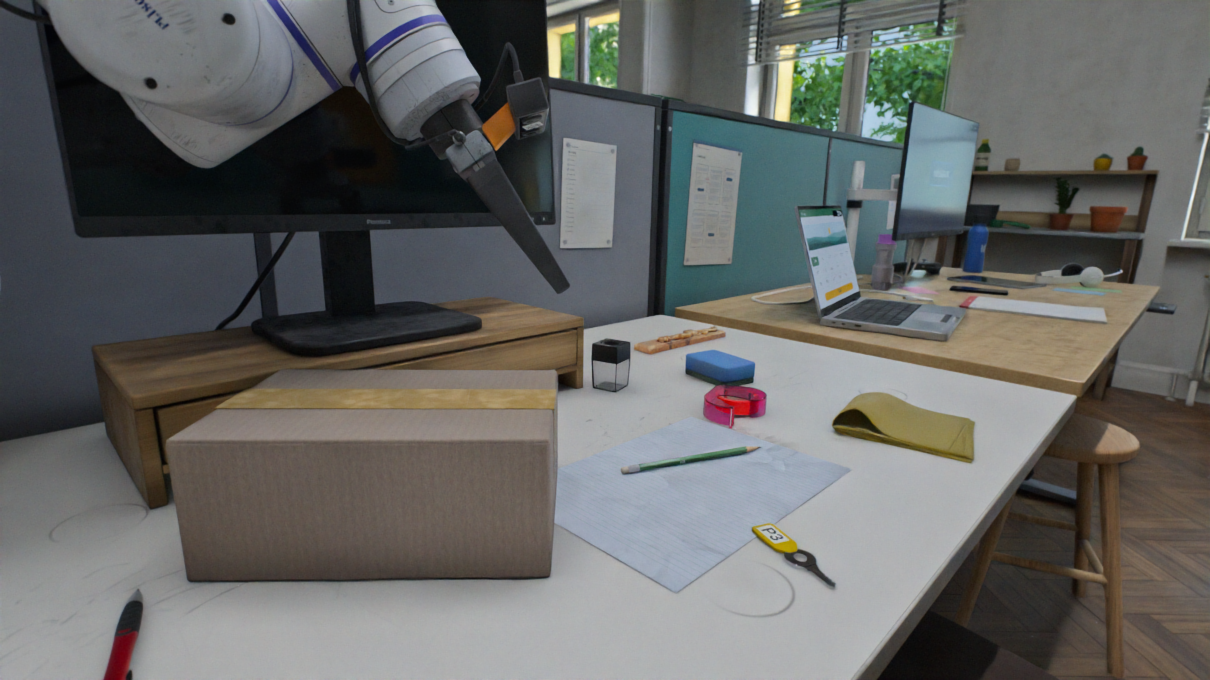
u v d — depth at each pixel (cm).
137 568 45.7
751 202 169.2
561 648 38.6
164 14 34.1
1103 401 322.3
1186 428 286.2
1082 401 321.6
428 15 51.7
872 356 111.5
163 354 63.9
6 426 69.0
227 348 66.8
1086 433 140.5
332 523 43.5
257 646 38.2
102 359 62.0
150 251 75.5
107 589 43.2
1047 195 358.1
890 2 420.6
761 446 70.2
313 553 44.0
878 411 76.0
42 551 47.5
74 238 70.3
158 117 47.5
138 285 75.3
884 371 102.0
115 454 64.6
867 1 404.8
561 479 61.0
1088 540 156.3
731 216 163.2
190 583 44.1
